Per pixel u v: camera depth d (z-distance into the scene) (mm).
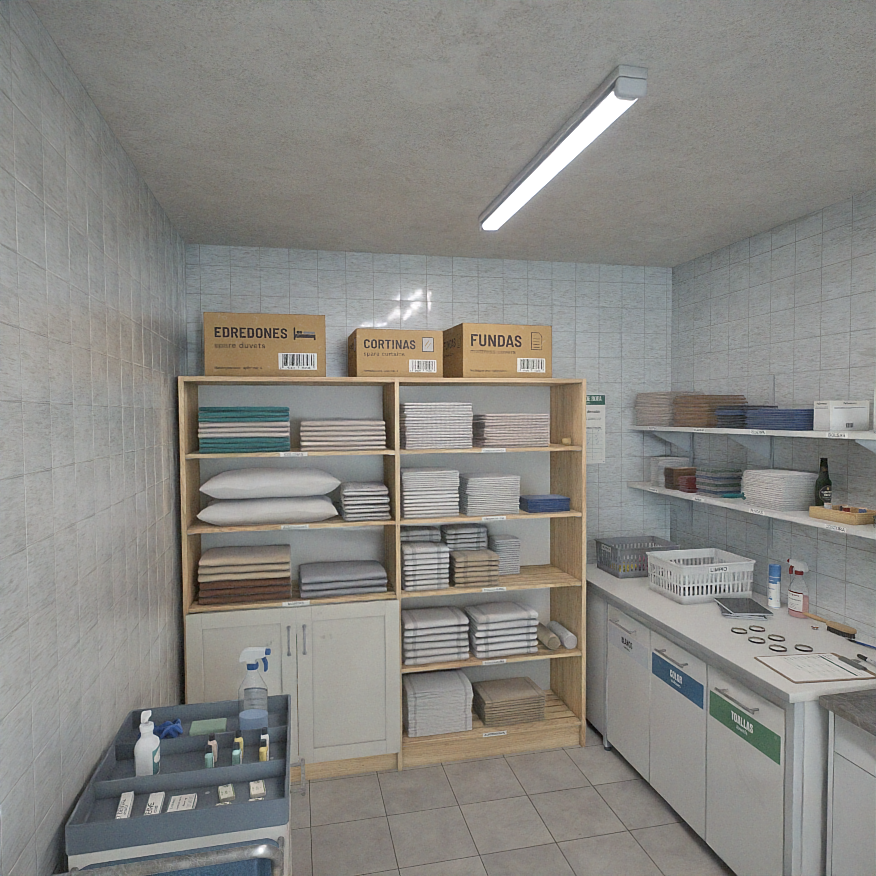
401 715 3133
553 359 3731
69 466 1559
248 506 2989
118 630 1958
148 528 2373
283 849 1427
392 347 3097
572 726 3372
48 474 1426
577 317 3755
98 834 1378
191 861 1126
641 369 3859
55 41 1501
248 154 2158
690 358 3711
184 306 3216
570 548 3458
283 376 2982
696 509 3677
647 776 2925
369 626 3070
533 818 2771
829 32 1486
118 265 2024
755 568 3209
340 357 3459
